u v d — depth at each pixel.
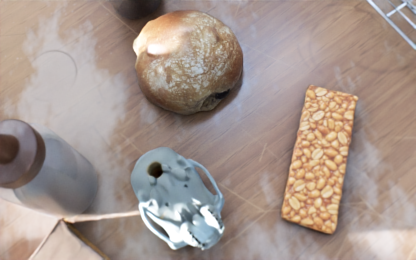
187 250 0.434
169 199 0.416
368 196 0.435
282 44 0.512
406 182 0.437
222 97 0.479
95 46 0.540
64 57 0.538
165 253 0.435
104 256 0.429
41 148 0.359
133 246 0.441
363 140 0.458
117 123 0.496
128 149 0.482
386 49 0.495
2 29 0.565
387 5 0.517
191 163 0.432
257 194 0.448
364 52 0.497
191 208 0.414
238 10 0.537
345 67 0.492
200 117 0.488
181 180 0.422
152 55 0.473
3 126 0.362
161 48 0.467
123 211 0.456
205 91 0.460
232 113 0.485
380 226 0.423
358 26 0.510
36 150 0.352
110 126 0.495
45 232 0.457
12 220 0.465
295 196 0.429
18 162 0.348
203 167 0.428
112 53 0.533
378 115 0.466
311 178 0.435
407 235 0.418
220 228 0.400
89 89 0.517
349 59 0.495
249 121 0.480
